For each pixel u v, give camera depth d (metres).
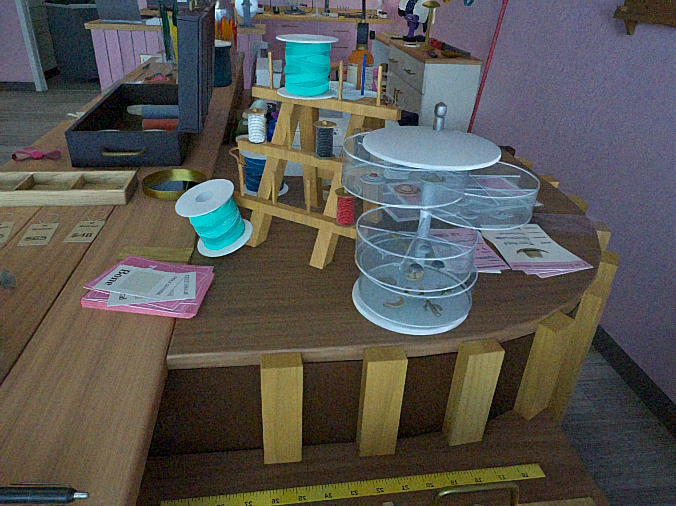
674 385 1.645
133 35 3.689
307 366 0.479
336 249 0.643
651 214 1.727
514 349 0.531
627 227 1.845
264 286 0.560
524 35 2.549
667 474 1.521
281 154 0.622
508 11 2.710
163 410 0.483
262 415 0.474
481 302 0.550
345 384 0.497
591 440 1.623
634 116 1.797
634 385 1.823
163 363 0.447
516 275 0.605
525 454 0.532
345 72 2.031
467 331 0.503
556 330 0.515
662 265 1.684
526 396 0.566
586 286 0.591
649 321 1.748
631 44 1.803
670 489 1.475
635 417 1.719
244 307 0.523
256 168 0.767
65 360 0.441
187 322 0.497
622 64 1.850
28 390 0.409
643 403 1.779
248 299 0.536
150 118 1.103
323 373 0.486
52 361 0.440
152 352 0.455
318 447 0.528
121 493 0.332
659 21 1.614
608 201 1.945
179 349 0.461
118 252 0.612
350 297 0.548
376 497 0.480
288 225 0.699
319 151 0.588
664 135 1.662
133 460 0.355
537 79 2.436
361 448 0.515
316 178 0.730
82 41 5.968
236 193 0.648
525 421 0.572
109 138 0.846
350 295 0.551
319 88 0.595
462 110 3.197
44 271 0.567
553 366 0.549
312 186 0.739
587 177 2.069
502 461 0.523
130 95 1.209
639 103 1.771
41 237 0.635
